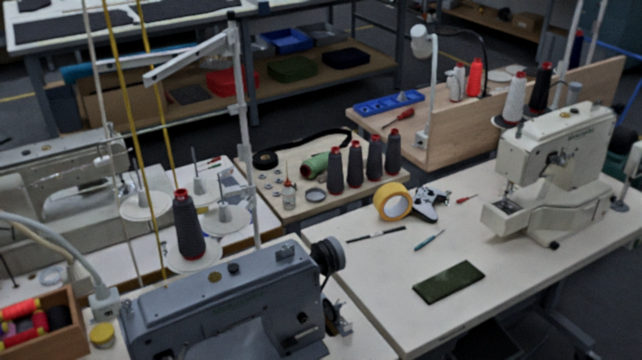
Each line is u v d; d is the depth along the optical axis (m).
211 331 0.978
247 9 3.244
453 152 1.771
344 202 1.675
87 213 1.432
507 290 1.293
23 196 1.306
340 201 1.664
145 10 3.262
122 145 1.407
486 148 1.855
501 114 1.694
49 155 1.322
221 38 1.067
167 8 3.288
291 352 1.136
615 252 2.516
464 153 1.805
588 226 1.490
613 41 4.225
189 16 3.140
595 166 1.455
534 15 4.980
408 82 4.426
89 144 1.362
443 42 5.324
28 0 3.576
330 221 1.554
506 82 2.337
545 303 2.054
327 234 1.502
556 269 1.352
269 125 3.791
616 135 2.505
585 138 1.352
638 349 2.024
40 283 1.326
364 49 4.465
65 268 1.381
